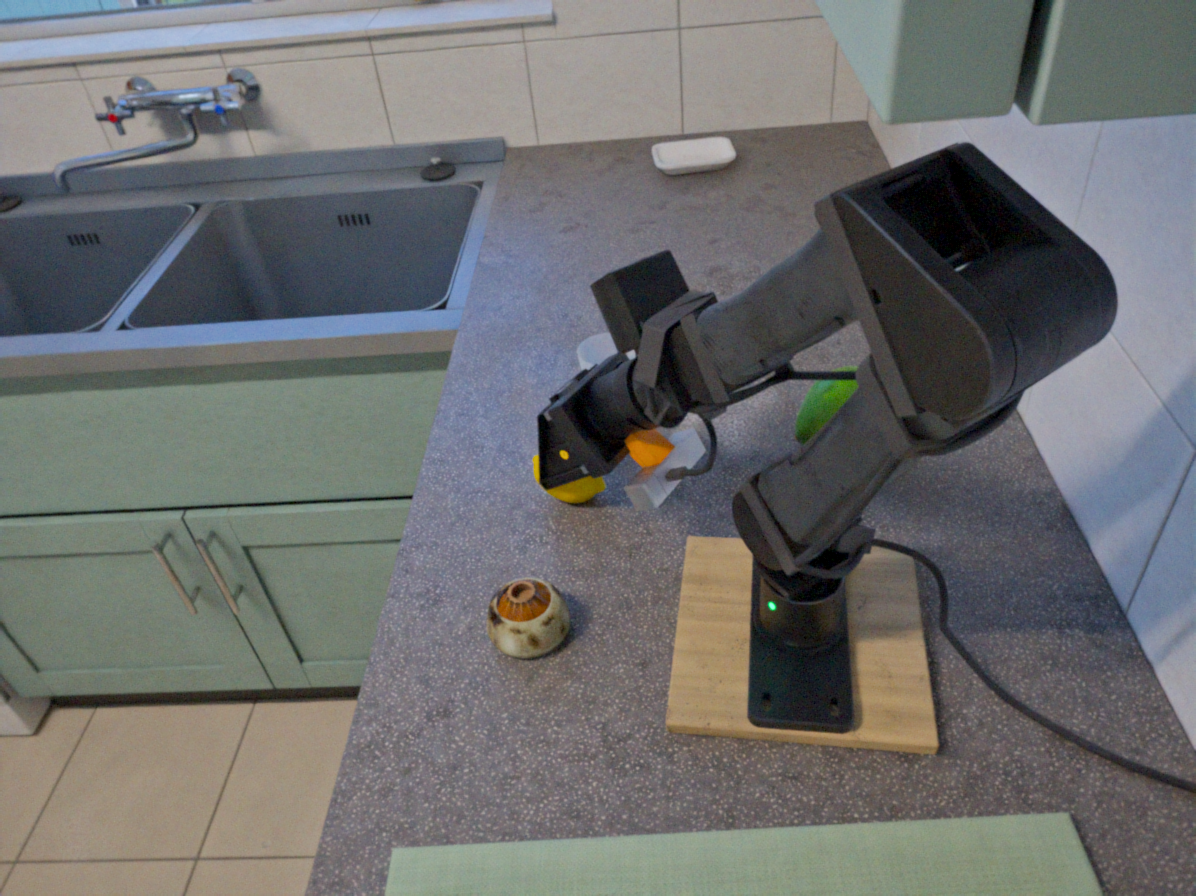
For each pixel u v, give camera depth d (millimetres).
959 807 616
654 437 786
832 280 473
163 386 1286
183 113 1493
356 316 1224
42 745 1795
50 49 1525
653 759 663
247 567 1500
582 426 777
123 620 1610
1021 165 892
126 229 1600
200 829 1629
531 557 828
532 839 625
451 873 601
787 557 620
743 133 1535
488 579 812
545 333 1114
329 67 1504
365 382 1273
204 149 1600
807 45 1464
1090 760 634
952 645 694
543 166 1502
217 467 1384
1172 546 654
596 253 1258
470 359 1084
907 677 682
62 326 1723
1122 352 713
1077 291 406
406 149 1577
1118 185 704
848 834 598
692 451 803
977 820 597
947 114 125
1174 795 610
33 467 1393
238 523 1433
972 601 747
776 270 520
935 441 463
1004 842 585
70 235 1610
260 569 1514
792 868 585
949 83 122
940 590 683
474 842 627
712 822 623
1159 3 114
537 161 1520
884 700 669
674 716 674
